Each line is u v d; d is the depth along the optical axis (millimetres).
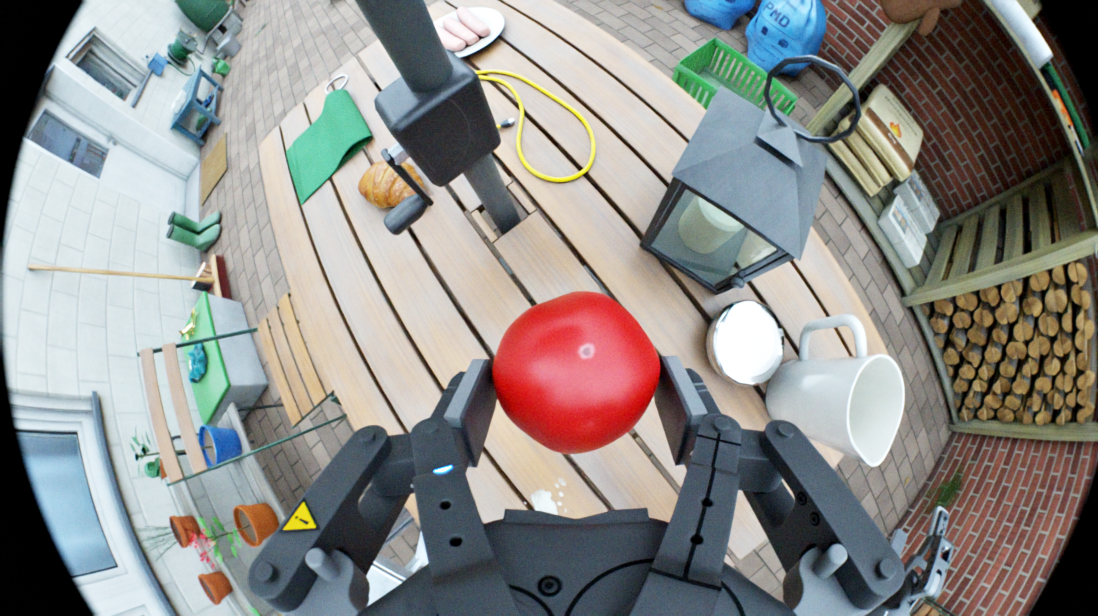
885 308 1079
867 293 1099
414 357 428
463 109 220
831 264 413
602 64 497
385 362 430
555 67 500
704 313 421
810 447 65
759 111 221
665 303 420
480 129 251
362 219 472
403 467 77
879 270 1111
